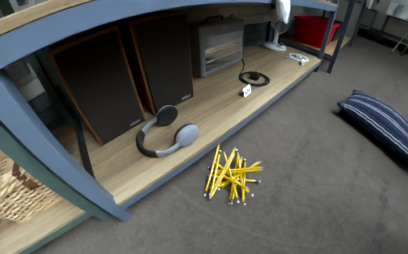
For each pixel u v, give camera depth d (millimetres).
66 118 617
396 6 2027
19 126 154
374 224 340
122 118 524
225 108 644
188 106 667
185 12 465
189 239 412
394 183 418
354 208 398
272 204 467
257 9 1083
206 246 394
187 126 478
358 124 684
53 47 319
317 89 944
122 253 376
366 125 597
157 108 607
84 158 641
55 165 218
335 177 498
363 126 620
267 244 380
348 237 339
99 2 154
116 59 410
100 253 369
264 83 776
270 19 1073
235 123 579
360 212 382
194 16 815
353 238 332
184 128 473
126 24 410
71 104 606
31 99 501
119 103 488
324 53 1110
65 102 618
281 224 416
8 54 113
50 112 586
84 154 658
